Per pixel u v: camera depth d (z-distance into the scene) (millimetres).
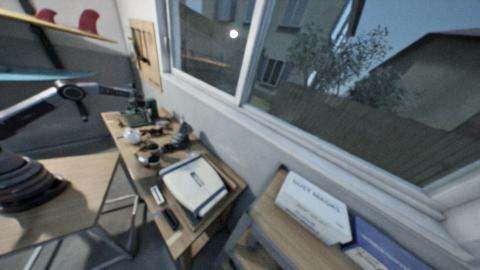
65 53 1361
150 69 1358
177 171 719
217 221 1209
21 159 533
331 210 377
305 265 318
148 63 1342
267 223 382
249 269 535
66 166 776
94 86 616
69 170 760
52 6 1180
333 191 512
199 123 1052
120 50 1655
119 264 970
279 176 572
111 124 1033
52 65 1339
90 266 928
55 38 1274
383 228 440
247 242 593
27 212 566
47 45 1247
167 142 1021
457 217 371
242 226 407
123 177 1542
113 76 1732
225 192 686
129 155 823
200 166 793
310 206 370
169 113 1425
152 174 750
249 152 765
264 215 400
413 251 407
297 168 586
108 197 1325
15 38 1131
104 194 701
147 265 1001
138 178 708
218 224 1190
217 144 971
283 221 400
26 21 907
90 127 1828
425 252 389
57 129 1600
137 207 1315
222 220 1188
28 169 544
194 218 586
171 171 707
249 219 365
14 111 469
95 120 1829
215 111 859
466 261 341
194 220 579
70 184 700
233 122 775
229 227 1320
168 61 1195
